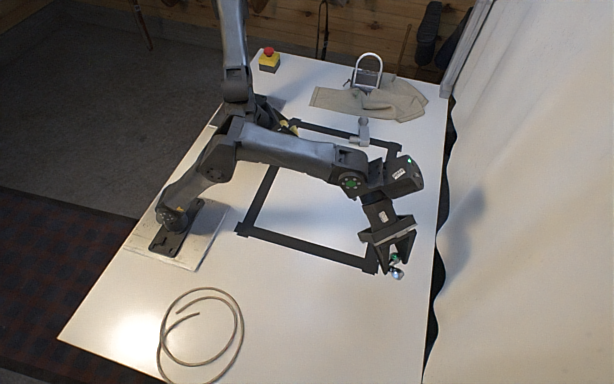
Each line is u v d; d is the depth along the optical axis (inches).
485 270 23.05
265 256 34.15
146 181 77.65
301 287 32.38
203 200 36.90
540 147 20.67
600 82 16.62
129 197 74.96
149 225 35.37
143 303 31.12
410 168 22.94
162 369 28.02
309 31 94.13
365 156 23.48
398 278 26.62
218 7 29.74
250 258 33.99
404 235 24.77
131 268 33.06
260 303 31.39
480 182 27.41
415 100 48.31
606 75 16.30
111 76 99.81
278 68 52.69
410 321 30.78
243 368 28.21
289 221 36.62
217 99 94.98
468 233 29.27
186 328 29.94
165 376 27.54
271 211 37.30
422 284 32.85
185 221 34.31
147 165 80.42
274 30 97.13
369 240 25.05
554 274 16.04
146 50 108.00
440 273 54.66
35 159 80.63
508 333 17.71
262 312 30.92
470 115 39.26
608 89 16.15
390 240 24.69
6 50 100.38
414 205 38.25
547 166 19.97
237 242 34.99
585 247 14.64
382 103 46.57
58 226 70.20
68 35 111.90
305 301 31.60
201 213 36.38
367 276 33.19
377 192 24.82
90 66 102.38
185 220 34.27
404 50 90.32
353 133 44.72
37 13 106.18
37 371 54.70
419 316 31.06
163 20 105.91
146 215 36.06
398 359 28.91
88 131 86.46
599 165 14.63
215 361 28.46
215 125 44.30
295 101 48.21
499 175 24.71
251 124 22.56
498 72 32.69
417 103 47.95
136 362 28.27
